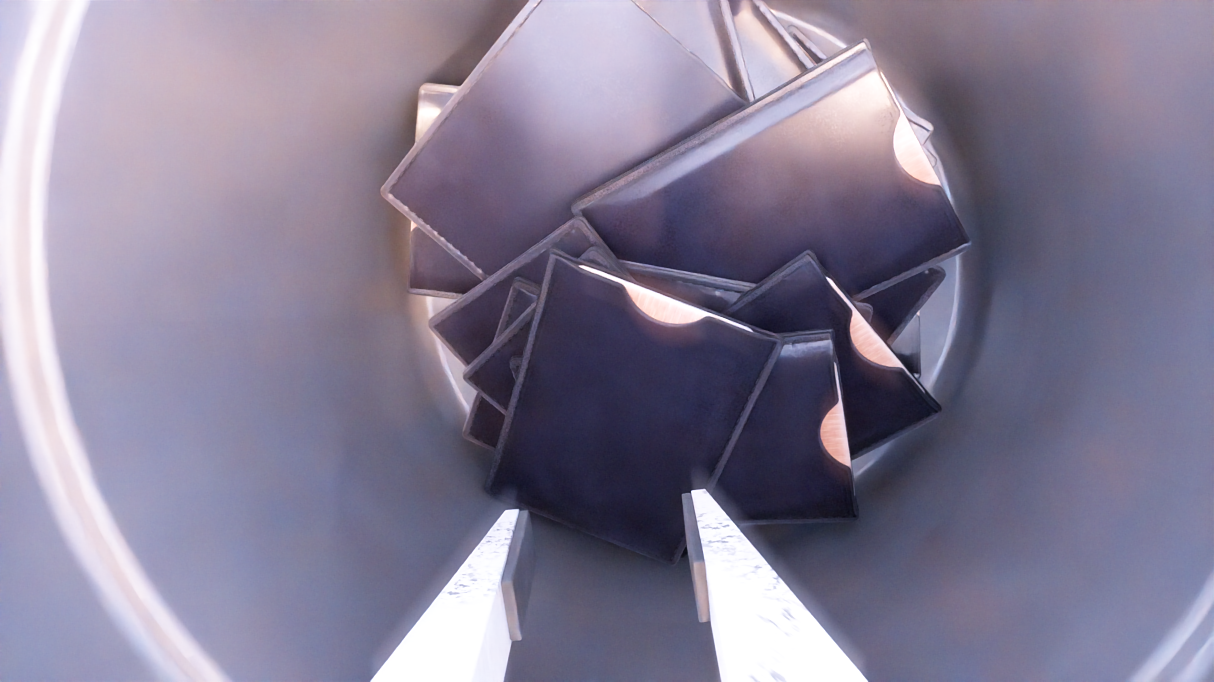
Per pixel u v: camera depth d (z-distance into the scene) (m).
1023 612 0.185
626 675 0.230
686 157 0.278
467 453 0.346
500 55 0.286
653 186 0.284
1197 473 0.157
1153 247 0.196
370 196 0.312
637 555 0.337
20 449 0.152
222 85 0.208
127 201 0.182
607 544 0.343
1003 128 0.279
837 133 0.266
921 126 0.326
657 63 0.281
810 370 0.273
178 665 0.155
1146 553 0.160
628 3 0.275
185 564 0.169
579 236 0.285
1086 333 0.229
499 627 0.152
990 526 0.231
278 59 0.226
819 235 0.282
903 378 0.288
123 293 0.181
